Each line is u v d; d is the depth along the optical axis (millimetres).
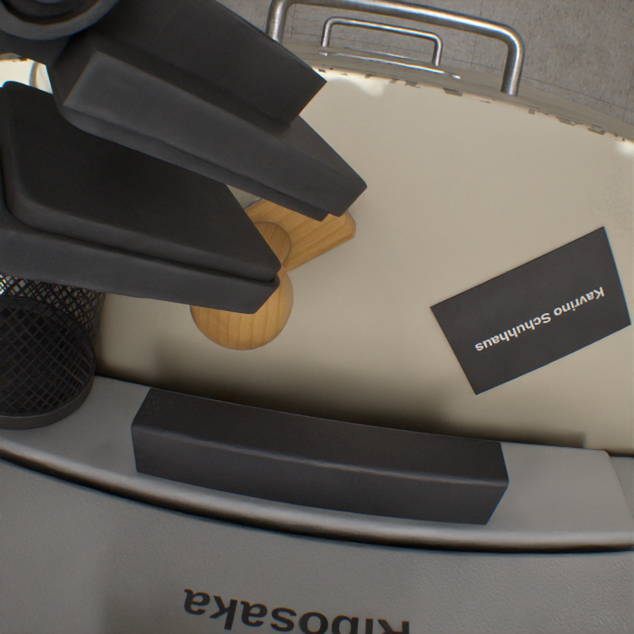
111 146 61
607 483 213
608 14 705
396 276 220
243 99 53
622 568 168
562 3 711
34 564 142
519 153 189
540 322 223
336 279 223
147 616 137
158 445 181
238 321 146
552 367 235
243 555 166
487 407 250
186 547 165
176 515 176
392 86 182
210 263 60
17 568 139
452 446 192
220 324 147
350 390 251
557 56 761
